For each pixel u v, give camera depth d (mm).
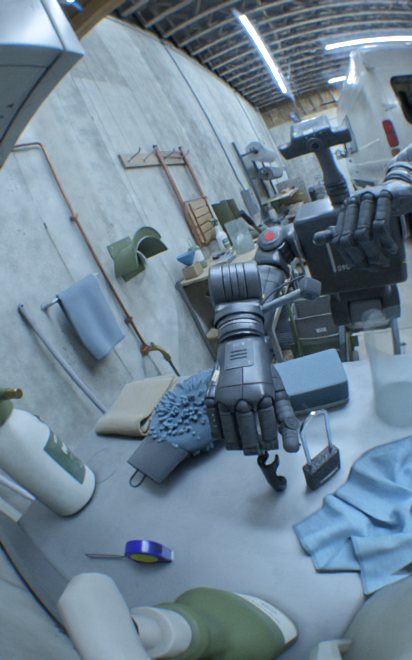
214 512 312
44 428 391
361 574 144
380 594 86
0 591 108
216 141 2671
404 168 223
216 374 295
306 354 1703
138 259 1345
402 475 223
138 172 1434
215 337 1691
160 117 1735
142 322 1313
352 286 641
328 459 266
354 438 316
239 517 290
